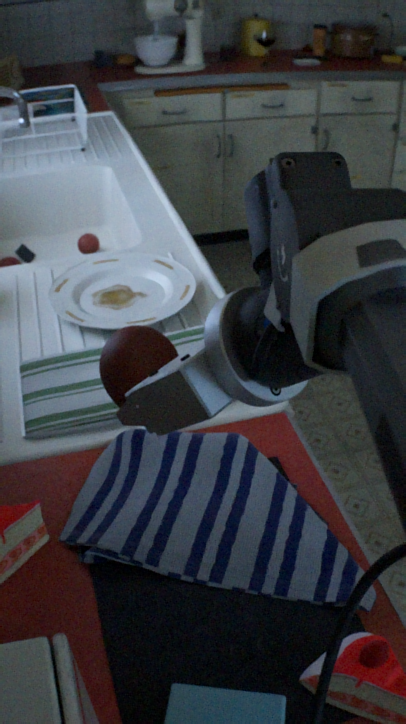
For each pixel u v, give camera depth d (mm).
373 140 3120
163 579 656
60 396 895
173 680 562
